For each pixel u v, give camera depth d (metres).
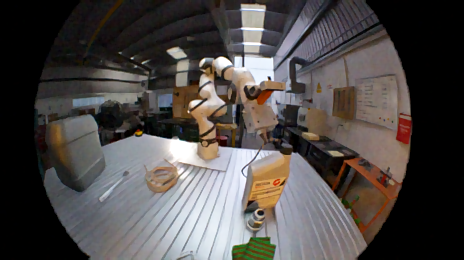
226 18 2.878
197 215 0.279
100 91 4.188
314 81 1.749
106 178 0.294
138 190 0.323
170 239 0.163
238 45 5.032
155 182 0.408
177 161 0.624
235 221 0.261
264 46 4.727
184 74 6.927
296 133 1.653
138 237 0.124
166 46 4.842
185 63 6.756
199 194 0.387
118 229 0.111
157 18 2.497
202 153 0.690
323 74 1.375
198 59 6.547
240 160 0.724
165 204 0.299
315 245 0.085
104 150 0.540
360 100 0.565
